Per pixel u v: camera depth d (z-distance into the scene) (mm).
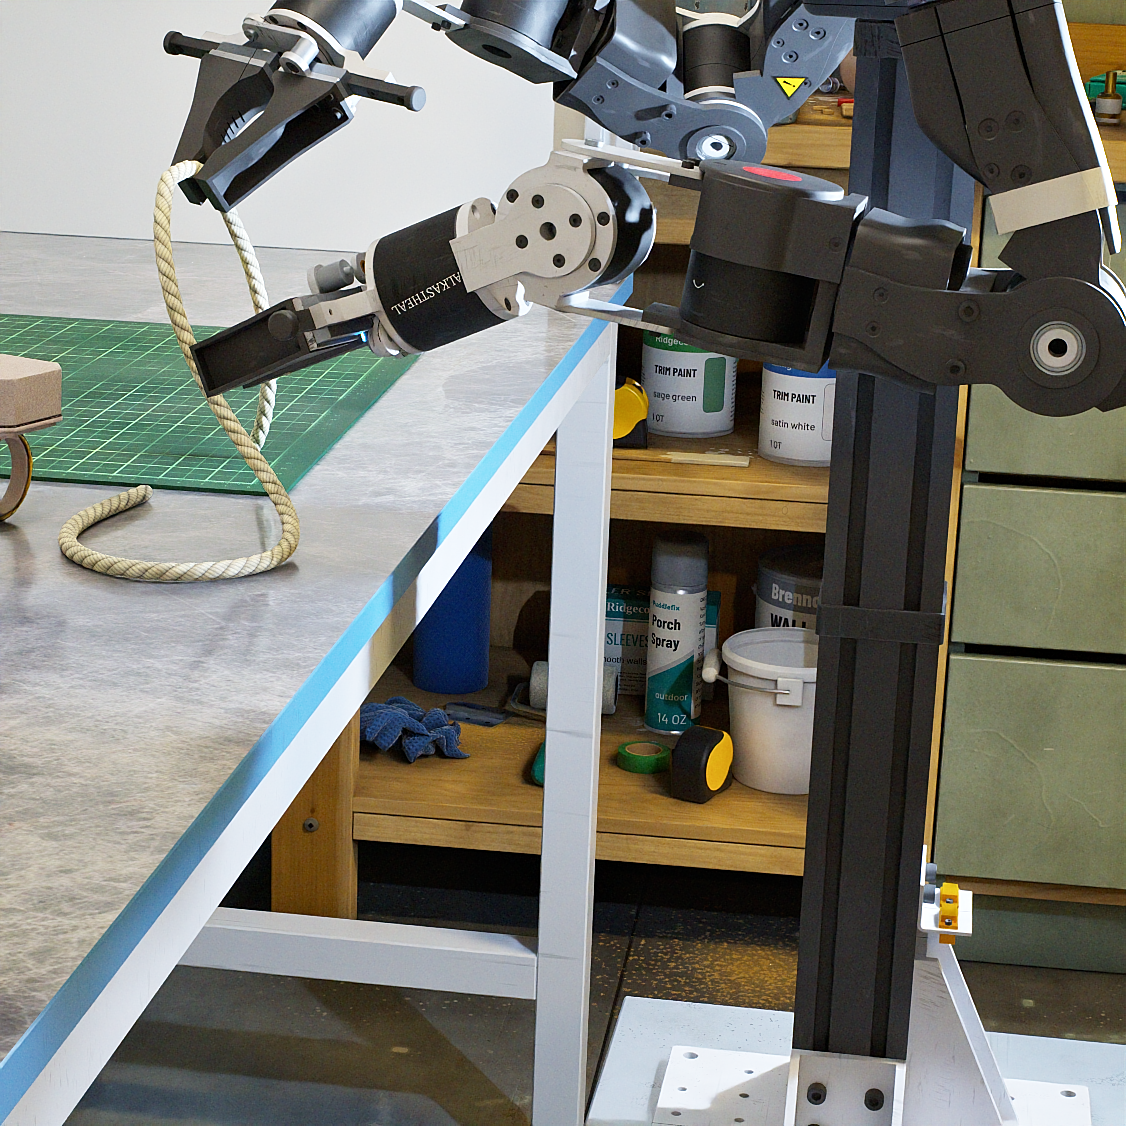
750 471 2753
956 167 1239
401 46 2129
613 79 1461
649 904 2949
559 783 2222
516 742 2980
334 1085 2498
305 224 2180
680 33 1514
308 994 2690
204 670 1094
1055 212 1074
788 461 2789
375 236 2174
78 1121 2409
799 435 2778
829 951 1364
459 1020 2645
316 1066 2535
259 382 1247
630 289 2136
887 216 1137
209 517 1335
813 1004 1363
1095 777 2682
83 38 2166
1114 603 2632
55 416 1294
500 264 1136
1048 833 2705
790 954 2830
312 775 2793
